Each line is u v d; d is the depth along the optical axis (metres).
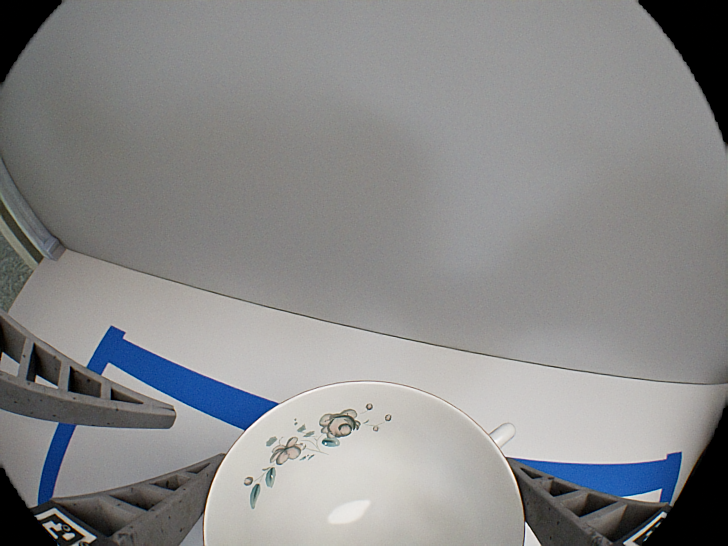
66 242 0.475
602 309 0.206
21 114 0.211
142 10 0.121
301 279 0.303
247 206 0.241
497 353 0.305
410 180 0.179
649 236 0.143
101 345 0.353
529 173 0.149
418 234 0.212
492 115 0.133
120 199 0.290
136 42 0.140
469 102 0.132
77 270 0.455
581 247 0.172
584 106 0.110
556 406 0.267
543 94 0.115
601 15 0.073
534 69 0.108
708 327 0.165
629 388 0.260
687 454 0.178
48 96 0.186
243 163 0.205
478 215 0.183
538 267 0.198
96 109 0.193
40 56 0.142
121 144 0.220
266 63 0.143
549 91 0.113
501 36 0.102
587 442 0.237
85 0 0.104
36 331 0.373
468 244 0.204
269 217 0.244
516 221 0.176
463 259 0.217
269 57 0.140
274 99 0.160
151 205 0.280
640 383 0.260
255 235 0.268
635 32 0.068
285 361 0.329
